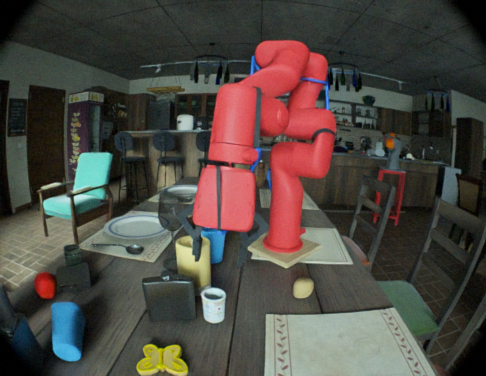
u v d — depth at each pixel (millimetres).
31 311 334
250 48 4214
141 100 5837
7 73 2204
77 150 4149
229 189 402
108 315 402
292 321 430
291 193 689
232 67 5653
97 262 599
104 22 2556
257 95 390
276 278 601
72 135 4093
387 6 1930
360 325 397
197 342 372
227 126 385
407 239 2618
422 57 3070
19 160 2869
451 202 3953
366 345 340
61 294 425
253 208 410
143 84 6532
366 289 528
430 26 1988
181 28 3205
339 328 398
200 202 407
